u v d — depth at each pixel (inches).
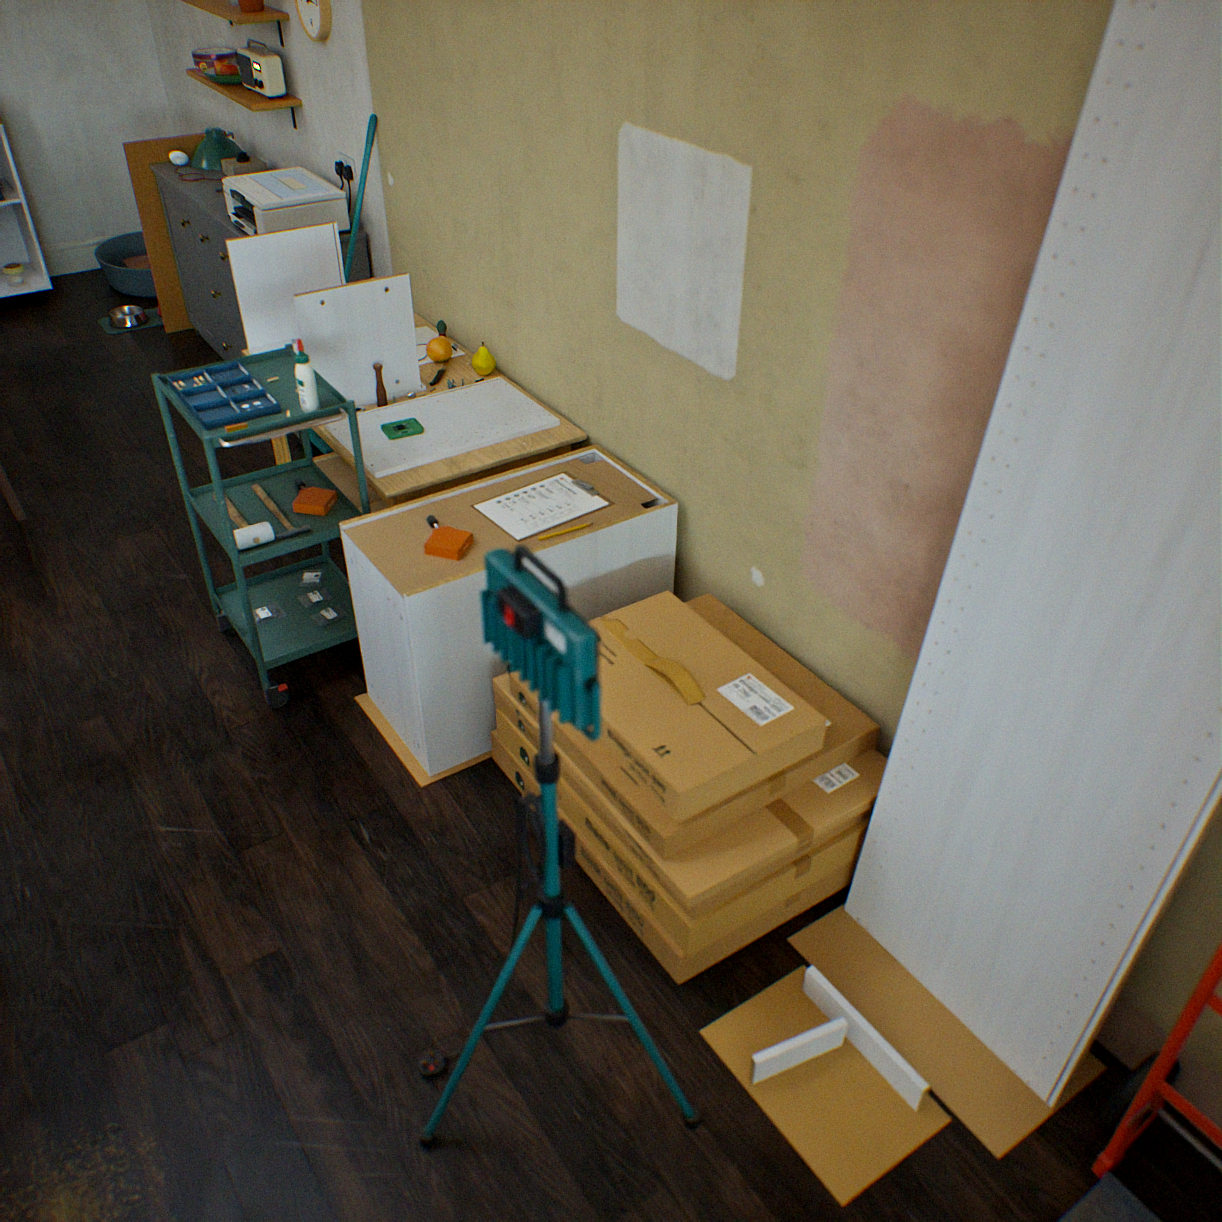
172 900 101.75
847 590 98.80
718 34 88.71
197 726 120.95
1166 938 81.57
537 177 118.95
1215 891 76.48
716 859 89.53
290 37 163.30
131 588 141.96
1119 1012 88.22
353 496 148.33
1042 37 66.03
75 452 171.32
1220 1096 82.37
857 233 83.51
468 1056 80.40
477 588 105.19
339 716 122.60
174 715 122.35
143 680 127.17
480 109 124.17
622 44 99.28
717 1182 81.53
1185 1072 84.49
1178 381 62.69
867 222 82.32
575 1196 80.57
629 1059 89.45
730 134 91.48
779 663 105.89
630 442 121.41
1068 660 73.92
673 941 92.38
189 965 96.09
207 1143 83.36
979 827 84.78
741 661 100.31
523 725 105.80
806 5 80.20
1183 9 57.28
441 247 144.59
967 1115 85.85
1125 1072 89.14
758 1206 80.17
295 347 145.20
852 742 97.50
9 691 125.24
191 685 126.54
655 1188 81.11
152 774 114.88
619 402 120.50
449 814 110.91
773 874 93.35
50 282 219.14
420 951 97.60
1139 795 72.11
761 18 84.27
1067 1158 83.36
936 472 85.02
